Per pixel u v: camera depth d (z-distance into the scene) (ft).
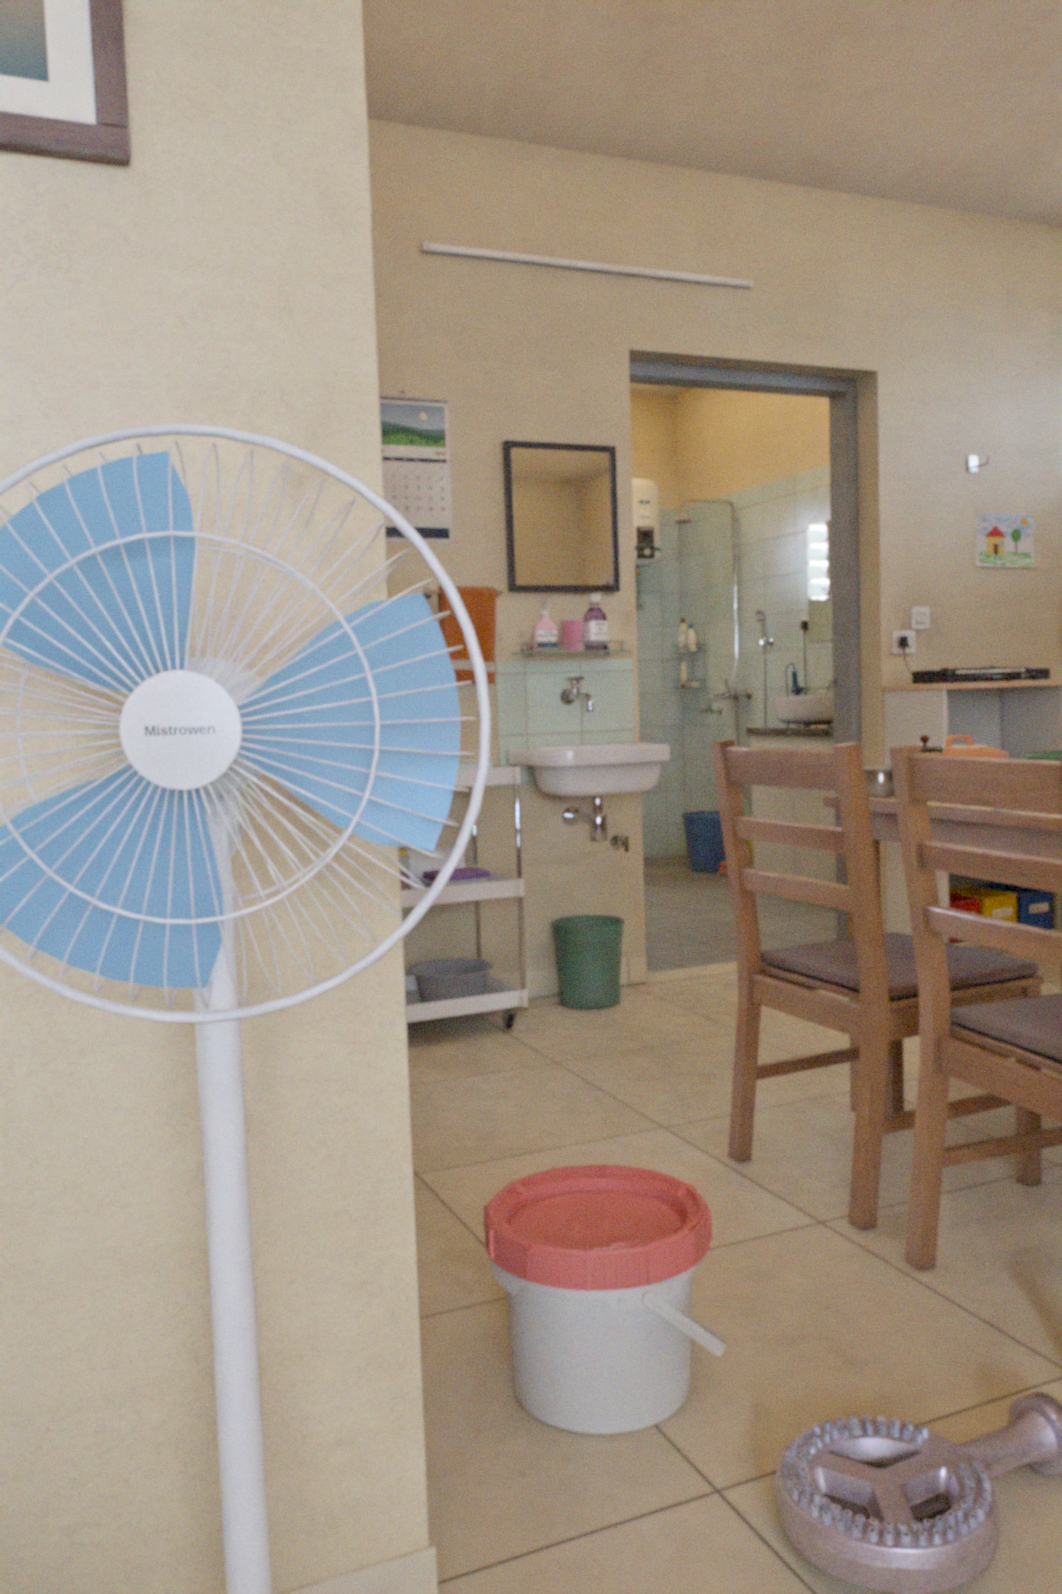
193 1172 4.061
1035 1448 5.141
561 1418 5.671
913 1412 5.729
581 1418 5.634
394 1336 4.373
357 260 4.098
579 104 12.399
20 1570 3.920
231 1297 3.085
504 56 11.420
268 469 4.023
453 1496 5.240
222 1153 3.056
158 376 3.873
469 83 11.899
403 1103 4.335
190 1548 4.131
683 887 21.317
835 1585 4.644
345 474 2.881
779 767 8.025
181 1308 4.072
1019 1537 4.870
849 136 13.331
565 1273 5.486
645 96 12.280
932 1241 7.111
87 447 2.827
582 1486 5.276
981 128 13.248
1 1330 3.856
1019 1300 6.730
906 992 7.695
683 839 25.443
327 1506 4.312
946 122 13.077
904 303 15.275
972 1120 9.515
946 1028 7.050
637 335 13.866
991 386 15.886
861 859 7.459
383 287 12.700
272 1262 4.183
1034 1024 6.717
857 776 7.411
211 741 2.764
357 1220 4.294
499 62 11.525
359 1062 4.263
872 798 9.284
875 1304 6.740
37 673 3.785
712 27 11.045
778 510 21.845
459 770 11.938
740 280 14.247
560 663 13.713
